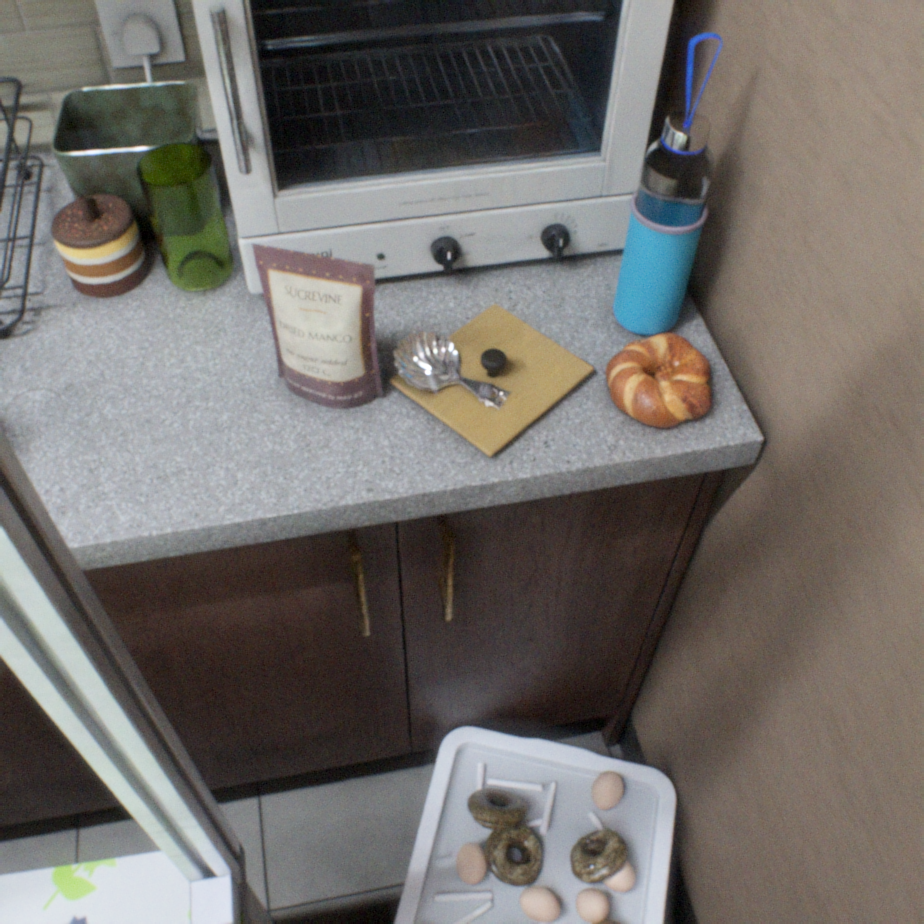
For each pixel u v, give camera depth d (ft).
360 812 5.110
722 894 4.019
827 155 2.416
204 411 3.011
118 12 3.454
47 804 4.428
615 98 2.962
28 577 1.334
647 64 2.875
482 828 4.418
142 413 3.002
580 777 4.561
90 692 1.633
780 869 3.376
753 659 3.360
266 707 4.060
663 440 2.967
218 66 2.609
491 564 3.496
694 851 4.313
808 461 2.764
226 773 4.545
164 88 3.466
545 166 3.116
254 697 3.962
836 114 2.345
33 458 2.885
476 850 4.225
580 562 3.618
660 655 4.400
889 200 2.190
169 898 2.668
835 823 2.910
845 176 2.352
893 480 2.349
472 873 4.163
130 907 2.650
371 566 3.340
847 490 2.573
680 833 4.482
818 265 2.545
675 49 3.225
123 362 3.138
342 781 5.213
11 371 3.107
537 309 3.323
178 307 3.304
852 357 2.451
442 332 3.245
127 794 2.023
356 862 4.948
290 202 3.012
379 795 5.169
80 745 1.793
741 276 3.010
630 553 3.643
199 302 3.321
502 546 3.412
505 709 4.605
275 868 4.921
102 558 2.765
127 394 3.051
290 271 2.701
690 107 3.183
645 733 4.823
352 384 2.939
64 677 1.635
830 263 2.485
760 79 2.690
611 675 4.541
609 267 3.467
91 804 4.529
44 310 3.287
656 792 4.479
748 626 3.362
